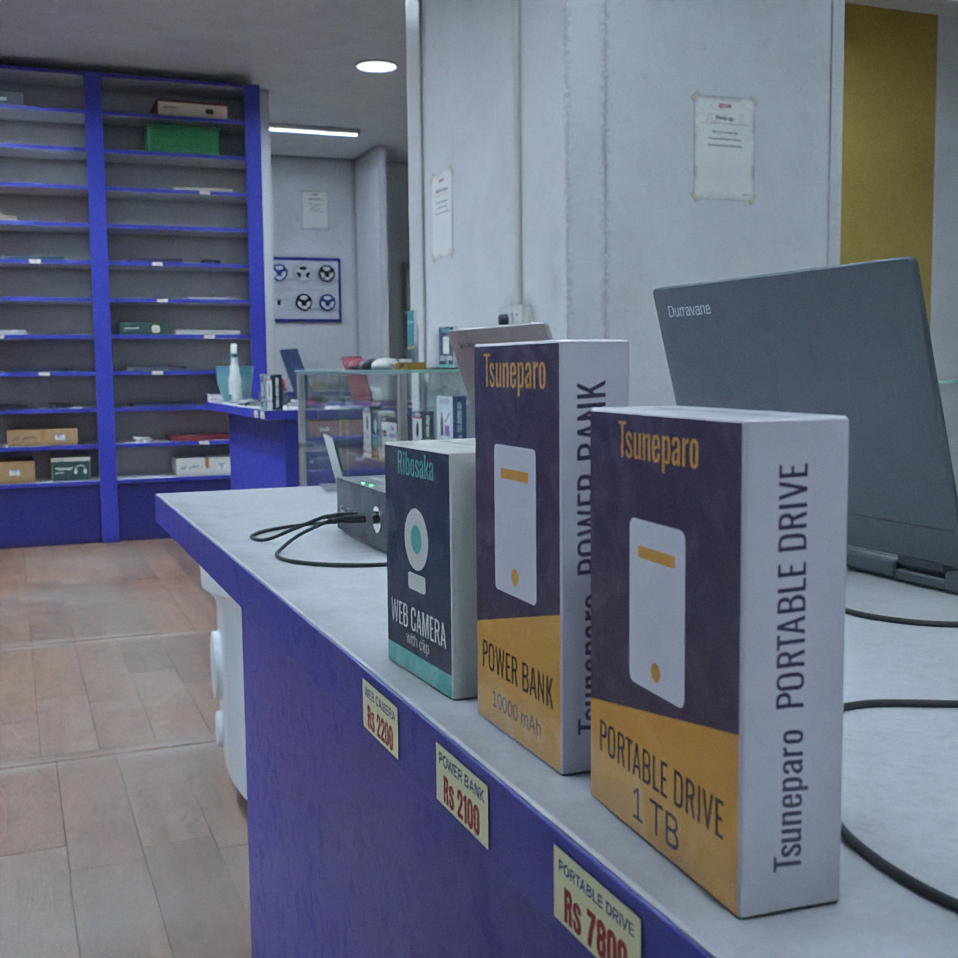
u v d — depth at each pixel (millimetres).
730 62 3405
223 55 6107
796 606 332
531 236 3466
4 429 6478
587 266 3282
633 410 388
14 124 6368
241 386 5338
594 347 443
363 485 1054
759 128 3461
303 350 9188
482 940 724
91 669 3730
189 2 5217
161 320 6746
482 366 511
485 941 720
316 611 765
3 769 2804
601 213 3284
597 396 445
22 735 3063
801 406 893
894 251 5178
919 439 785
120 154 6332
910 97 5140
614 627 407
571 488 444
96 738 3032
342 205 9209
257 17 5451
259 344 6663
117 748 2951
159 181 6678
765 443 324
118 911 2063
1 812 2531
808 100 3518
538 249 3425
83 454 6594
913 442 791
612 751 413
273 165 8980
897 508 825
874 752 478
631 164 3310
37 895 2130
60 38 5763
